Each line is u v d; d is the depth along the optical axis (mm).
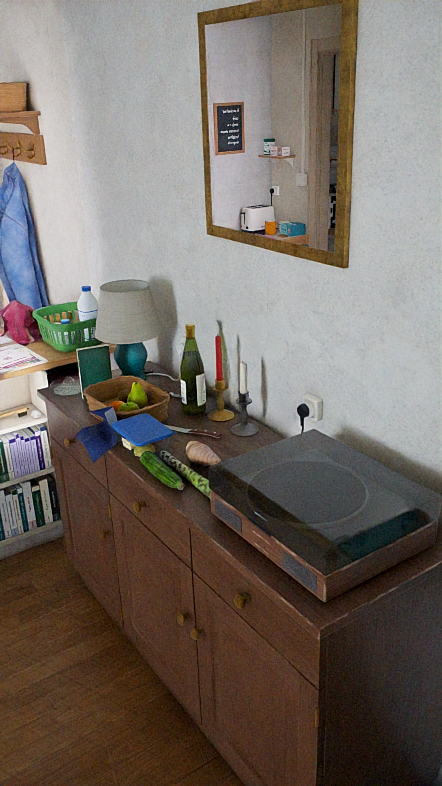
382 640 1549
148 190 2492
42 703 2318
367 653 1531
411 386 1675
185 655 2064
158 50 2217
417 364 1642
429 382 1625
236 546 1638
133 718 2249
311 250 1824
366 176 1628
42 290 3592
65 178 3074
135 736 2187
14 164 3405
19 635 2613
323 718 1518
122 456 2061
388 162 1564
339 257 1744
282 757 1692
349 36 1544
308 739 1561
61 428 2482
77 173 2957
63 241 3276
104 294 2410
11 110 3079
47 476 3107
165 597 2064
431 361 1605
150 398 2378
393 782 1790
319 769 1574
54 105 2979
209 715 2006
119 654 2507
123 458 2050
